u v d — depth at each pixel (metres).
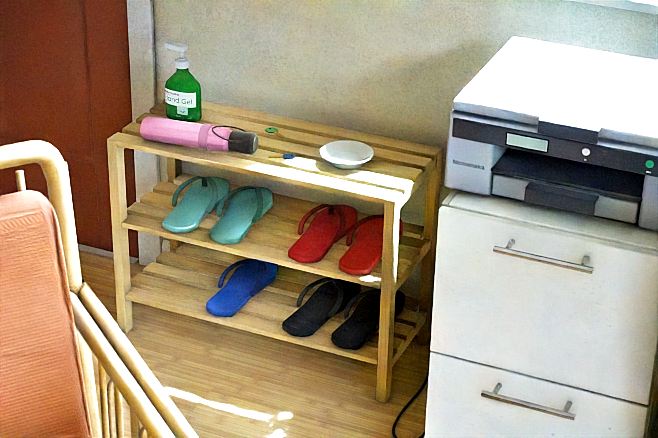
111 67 3.256
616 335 2.421
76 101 3.343
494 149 2.444
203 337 3.184
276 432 2.881
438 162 2.968
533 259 2.373
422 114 2.979
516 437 2.596
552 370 2.503
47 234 2.013
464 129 2.439
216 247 2.984
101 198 3.433
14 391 2.026
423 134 2.999
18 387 2.028
